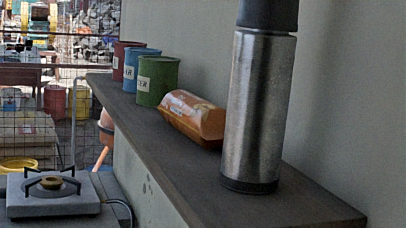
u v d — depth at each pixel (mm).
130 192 1714
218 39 981
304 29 688
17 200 1515
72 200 1561
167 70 984
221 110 743
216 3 991
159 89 988
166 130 841
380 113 541
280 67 560
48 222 1525
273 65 556
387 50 530
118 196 1780
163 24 1343
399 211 511
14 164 3445
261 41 551
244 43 562
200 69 1074
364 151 567
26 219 1527
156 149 733
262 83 560
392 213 521
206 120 729
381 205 538
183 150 741
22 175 1720
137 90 1017
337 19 616
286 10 547
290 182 646
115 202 1626
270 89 563
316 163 660
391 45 524
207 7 1037
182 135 820
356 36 581
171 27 1274
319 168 653
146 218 1507
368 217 558
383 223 534
